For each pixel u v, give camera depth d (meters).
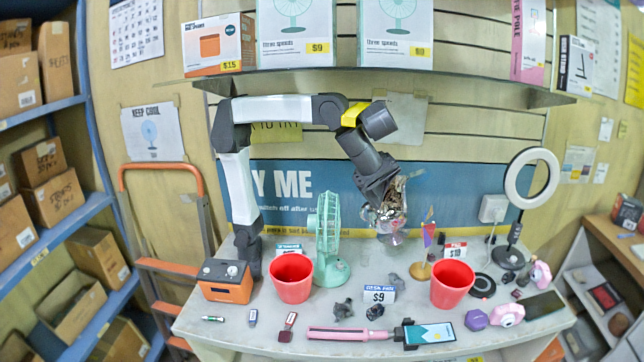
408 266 0.702
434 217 0.788
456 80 0.615
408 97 0.645
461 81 0.615
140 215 0.910
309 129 0.715
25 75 0.415
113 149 0.797
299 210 0.811
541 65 0.407
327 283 0.637
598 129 0.618
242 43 0.438
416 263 0.692
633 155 0.624
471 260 0.697
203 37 0.424
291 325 0.524
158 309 0.909
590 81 0.363
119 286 0.893
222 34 0.422
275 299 0.602
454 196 0.754
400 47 0.422
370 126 0.489
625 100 0.545
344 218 0.811
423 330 0.484
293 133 0.707
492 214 0.719
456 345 0.448
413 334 0.477
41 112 0.486
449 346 0.449
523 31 0.389
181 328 0.489
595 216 0.714
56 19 0.574
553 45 0.527
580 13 0.471
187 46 0.431
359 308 0.575
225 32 0.421
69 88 0.623
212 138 0.554
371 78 0.636
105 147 0.797
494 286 0.576
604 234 0.603
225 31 0.420
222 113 0.524
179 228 0.911
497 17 0.529
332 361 0.462
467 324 0.482
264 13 0.396
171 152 0.778
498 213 0.698
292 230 0.844
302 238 0.840
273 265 0.601
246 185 0.625
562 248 0.833
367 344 0.480
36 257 0.455
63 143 0.809
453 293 0.501
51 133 0.756
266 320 0.540
